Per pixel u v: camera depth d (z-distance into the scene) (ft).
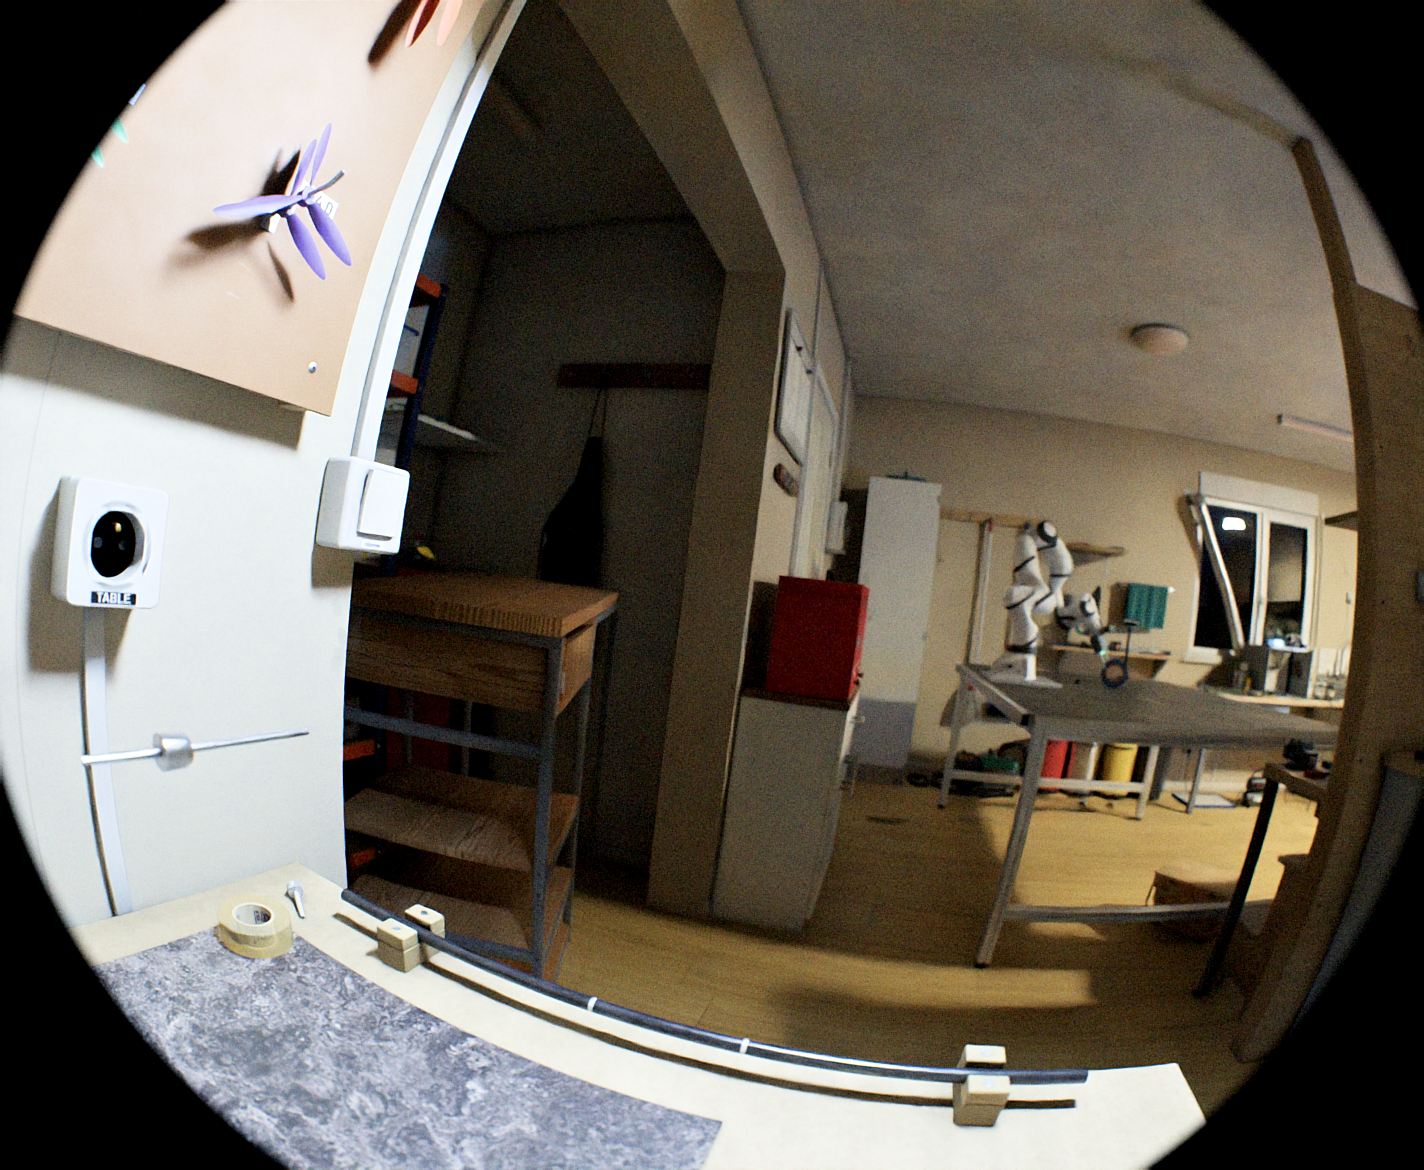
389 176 1.367
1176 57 3.091
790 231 6.550
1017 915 5.306
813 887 6.103
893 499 12.814
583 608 4.574
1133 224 5.758
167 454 1.023
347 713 3.742
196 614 1.143
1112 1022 3.988
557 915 4.546
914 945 5.876
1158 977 4.587
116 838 0.852
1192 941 5.175
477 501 8.256
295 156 1.057
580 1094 0.818
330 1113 0.588
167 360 0.902
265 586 1.349
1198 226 5.272
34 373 0.654
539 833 3.804
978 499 13.728
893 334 10.768
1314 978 2.706
